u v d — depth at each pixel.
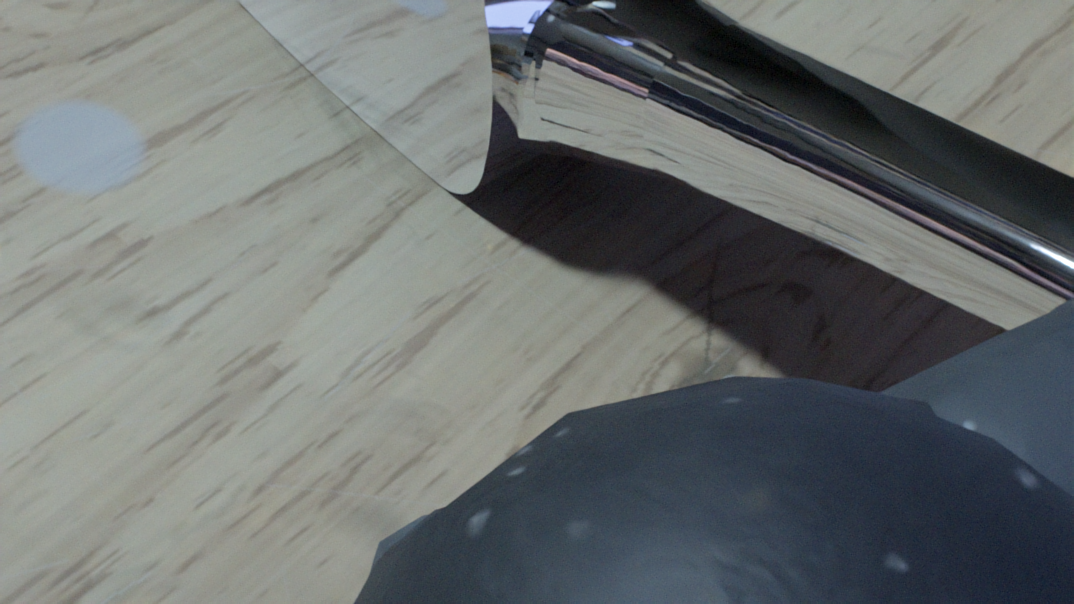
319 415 0.295
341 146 0.323
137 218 0.309
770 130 0.284
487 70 0.302
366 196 0.318
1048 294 0.262
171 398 0.292
